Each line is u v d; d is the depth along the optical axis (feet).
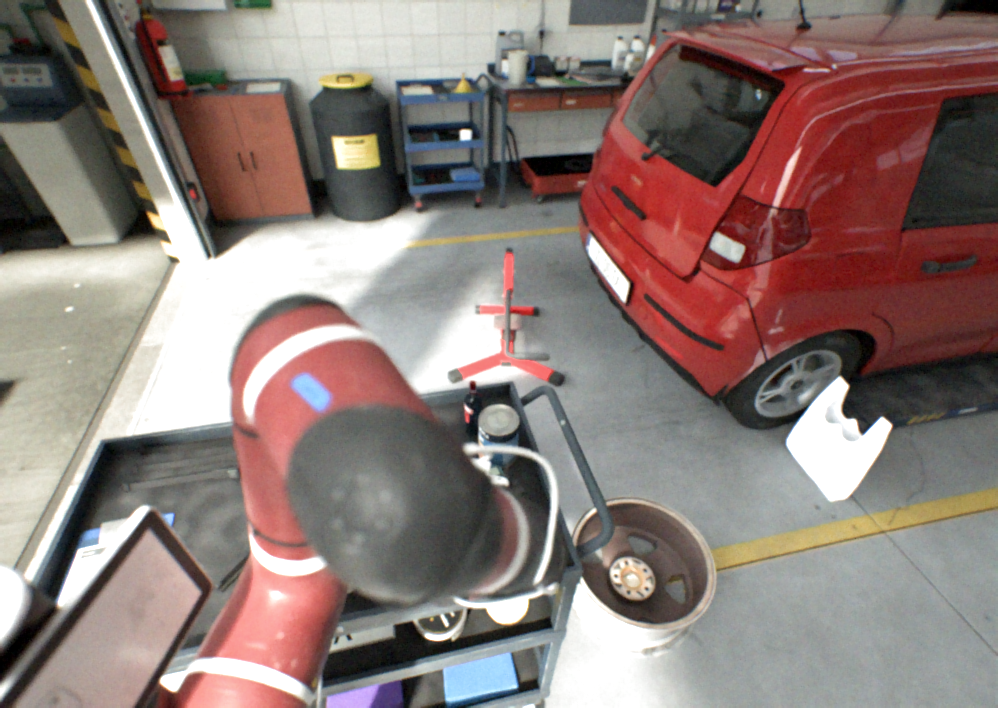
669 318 6.903
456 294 10.516
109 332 9.378
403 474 0.880
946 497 6.911
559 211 13.634
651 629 4.871
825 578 6.014
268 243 12.061
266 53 11.754
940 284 6.285
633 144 7.555
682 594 5.845
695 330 6.583
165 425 7.680
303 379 1.012
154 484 3.518
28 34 10.727
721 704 5.018
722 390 6.927
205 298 10.274
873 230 5.794
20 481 6.885
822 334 6.578
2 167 12.102
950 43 5.819
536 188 13.528
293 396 1.003
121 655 1.432
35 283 10.570
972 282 6.402
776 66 5.572
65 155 10.612
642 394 8.357
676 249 6.701
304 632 1.825
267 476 1.425
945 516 6.686
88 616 1.310
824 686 5.158
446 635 3.530
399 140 13.631
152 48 9.566
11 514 6.508
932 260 6.080
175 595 1.624
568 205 13.936
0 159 11.995
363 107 11.339
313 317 1.119
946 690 5.167
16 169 12.182
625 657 5.328
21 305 9.968
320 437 0.931
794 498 6.859
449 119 13.569
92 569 1.327
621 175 7.811
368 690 4.542
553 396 3.996
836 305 6.126
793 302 5.937
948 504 6.827
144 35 9.478
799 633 5.538
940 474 7.202
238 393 1.147
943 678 5.247
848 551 6.282
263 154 11.734
